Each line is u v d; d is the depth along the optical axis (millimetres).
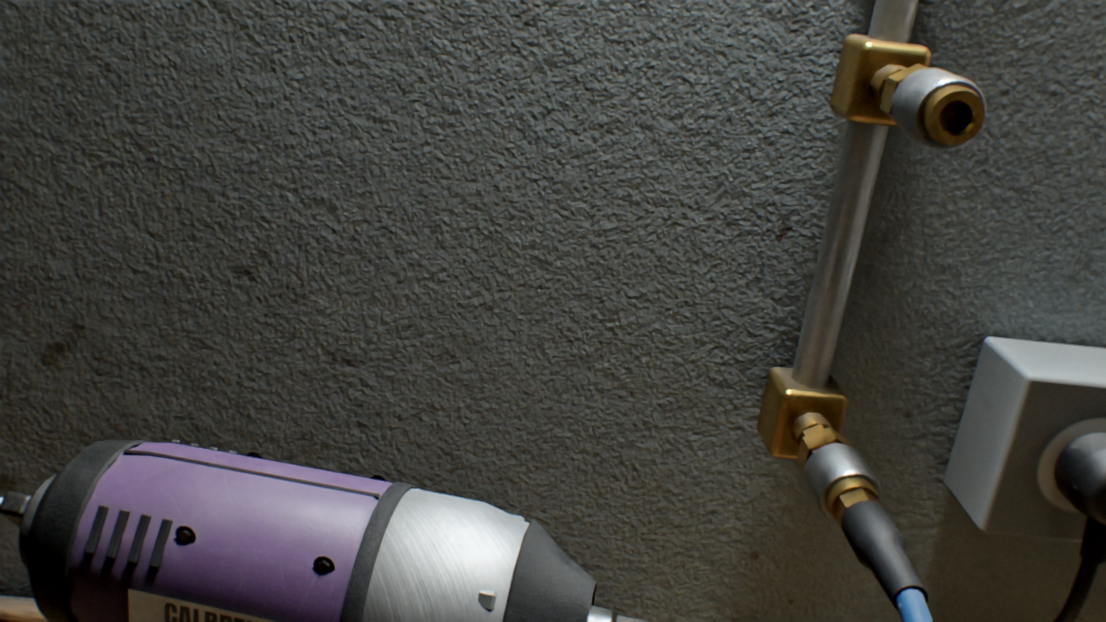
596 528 569
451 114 492
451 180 503
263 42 481
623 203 507
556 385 540
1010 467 501
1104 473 471
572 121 494
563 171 502
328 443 551
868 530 408
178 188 504
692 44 482
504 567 318
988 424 515
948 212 510
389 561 316
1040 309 527
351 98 490
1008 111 493
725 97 490
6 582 580
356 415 546
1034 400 489
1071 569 579
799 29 480
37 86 487
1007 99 491
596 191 505
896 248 516
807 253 516
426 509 332
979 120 384
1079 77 488
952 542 573
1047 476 502
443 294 523
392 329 529
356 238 513
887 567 391
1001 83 489
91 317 527
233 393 541
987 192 506
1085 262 519
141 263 517
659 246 515
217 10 476
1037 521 511
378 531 321
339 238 513
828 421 502
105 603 329
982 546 574
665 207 508
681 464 556
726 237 513
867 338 532
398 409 545
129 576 325
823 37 481
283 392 541
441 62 484
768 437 513
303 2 475
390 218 510
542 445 552
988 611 589
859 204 474
